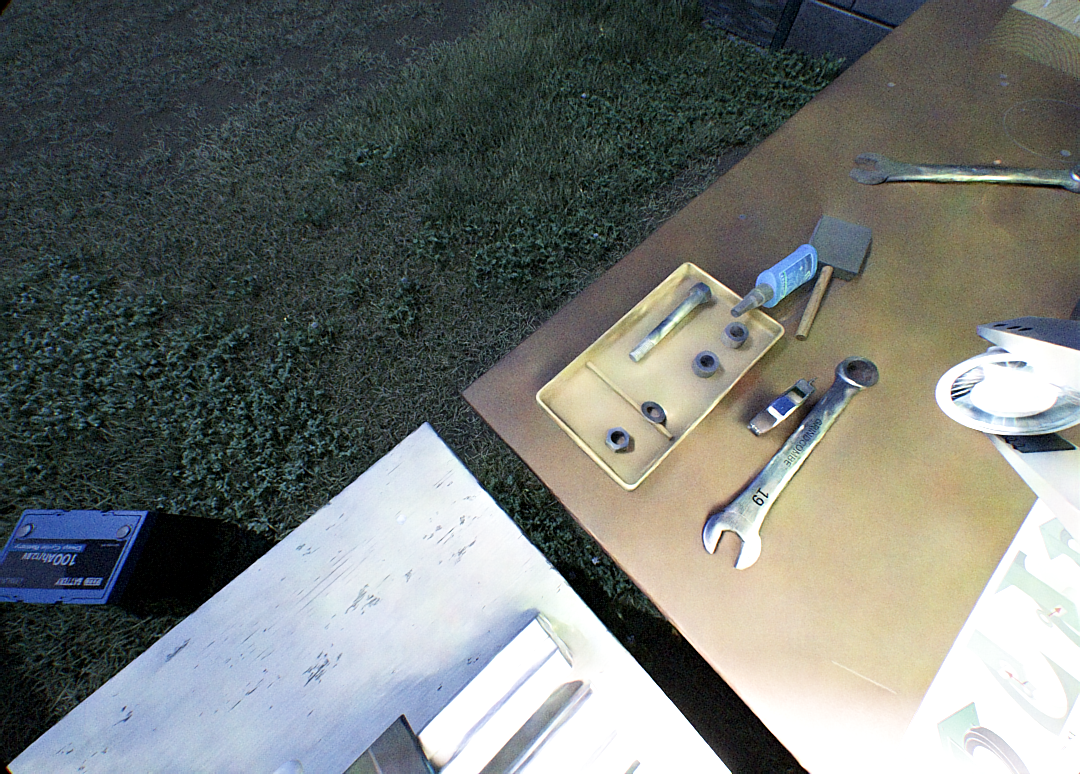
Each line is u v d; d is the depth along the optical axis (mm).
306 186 1566
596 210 1429
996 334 203
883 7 1440
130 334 1319
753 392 381
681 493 348
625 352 401
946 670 292
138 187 1632
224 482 1110
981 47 555
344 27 2019
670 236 461
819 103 534
